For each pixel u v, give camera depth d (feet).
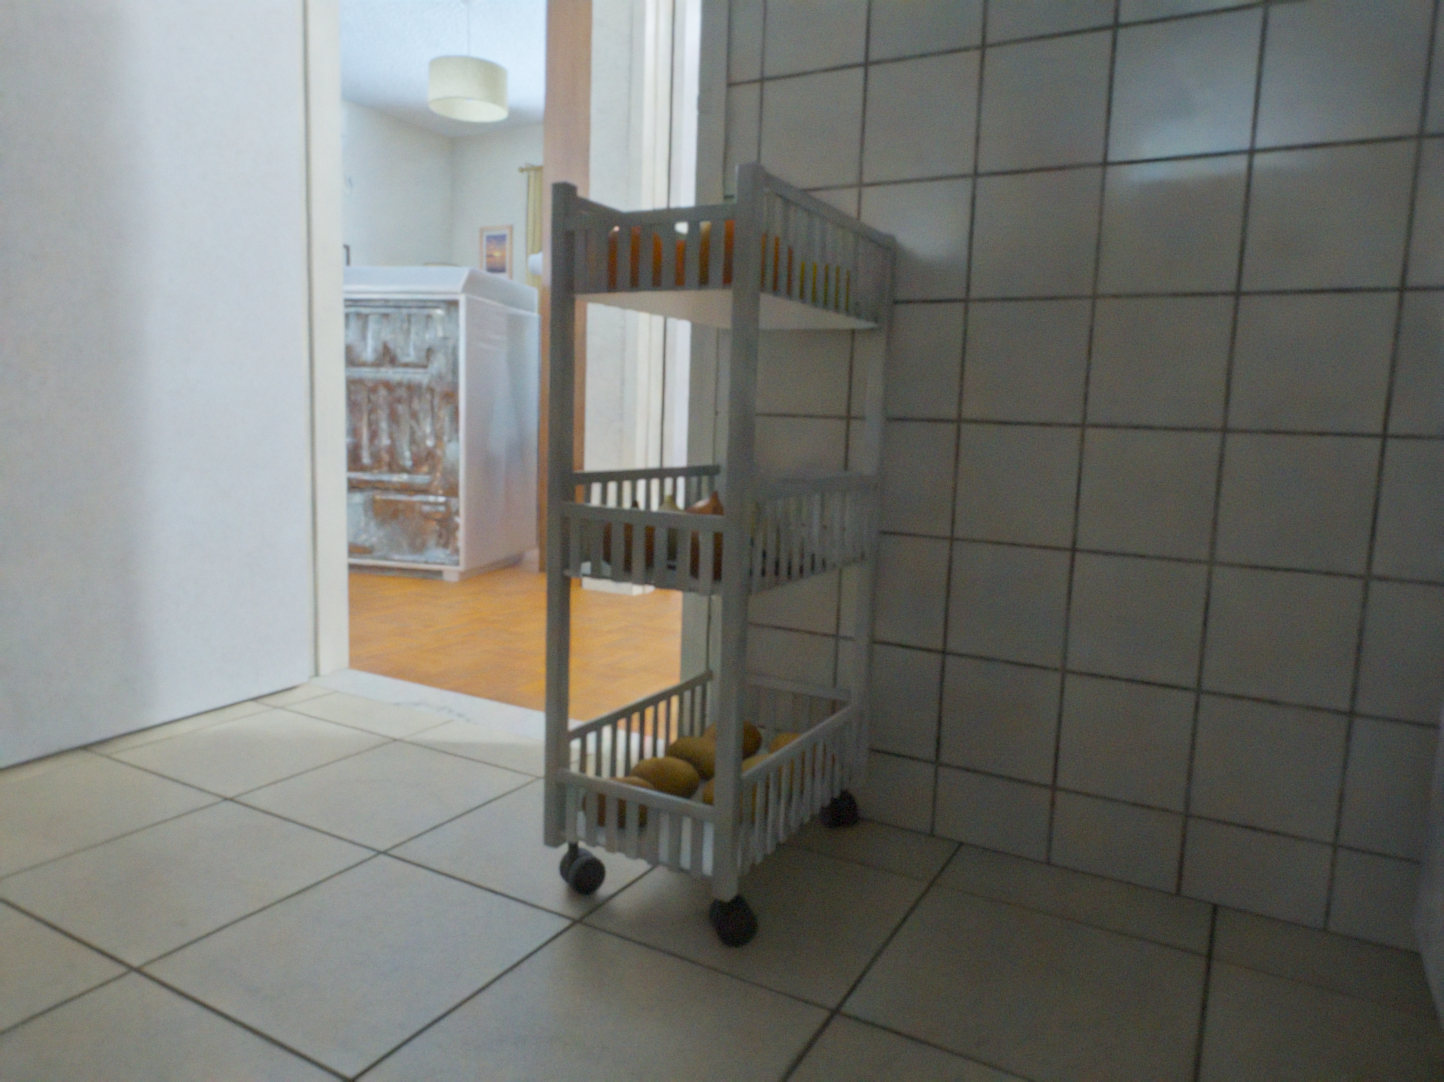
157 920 3.356
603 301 3.458
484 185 24.497
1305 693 3.522
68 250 4.660
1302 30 3.342
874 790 4.381
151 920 3.354
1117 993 3.124
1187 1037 2.910
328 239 6.183
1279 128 3.400
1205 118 3.507
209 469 5.424
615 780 3.634
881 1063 2.743
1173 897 3.781
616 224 3.178
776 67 4.287
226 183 5.366
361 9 16.987
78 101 4.642
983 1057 2.785
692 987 3.075
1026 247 3.847
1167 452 3.669
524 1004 2.956
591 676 6.630
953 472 4.074
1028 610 3.975
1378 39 3.242
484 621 8.210
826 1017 2.945
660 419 9.746
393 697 5.997
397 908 3.492
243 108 5.419
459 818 4.272
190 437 5.305
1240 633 3.606
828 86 4.180
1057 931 3.495
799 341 4.355
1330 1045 2.896
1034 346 3.867
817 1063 2.734
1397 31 3.215
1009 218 3.868
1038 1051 2.820
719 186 4.459
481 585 9.861
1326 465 3.425
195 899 3.505
